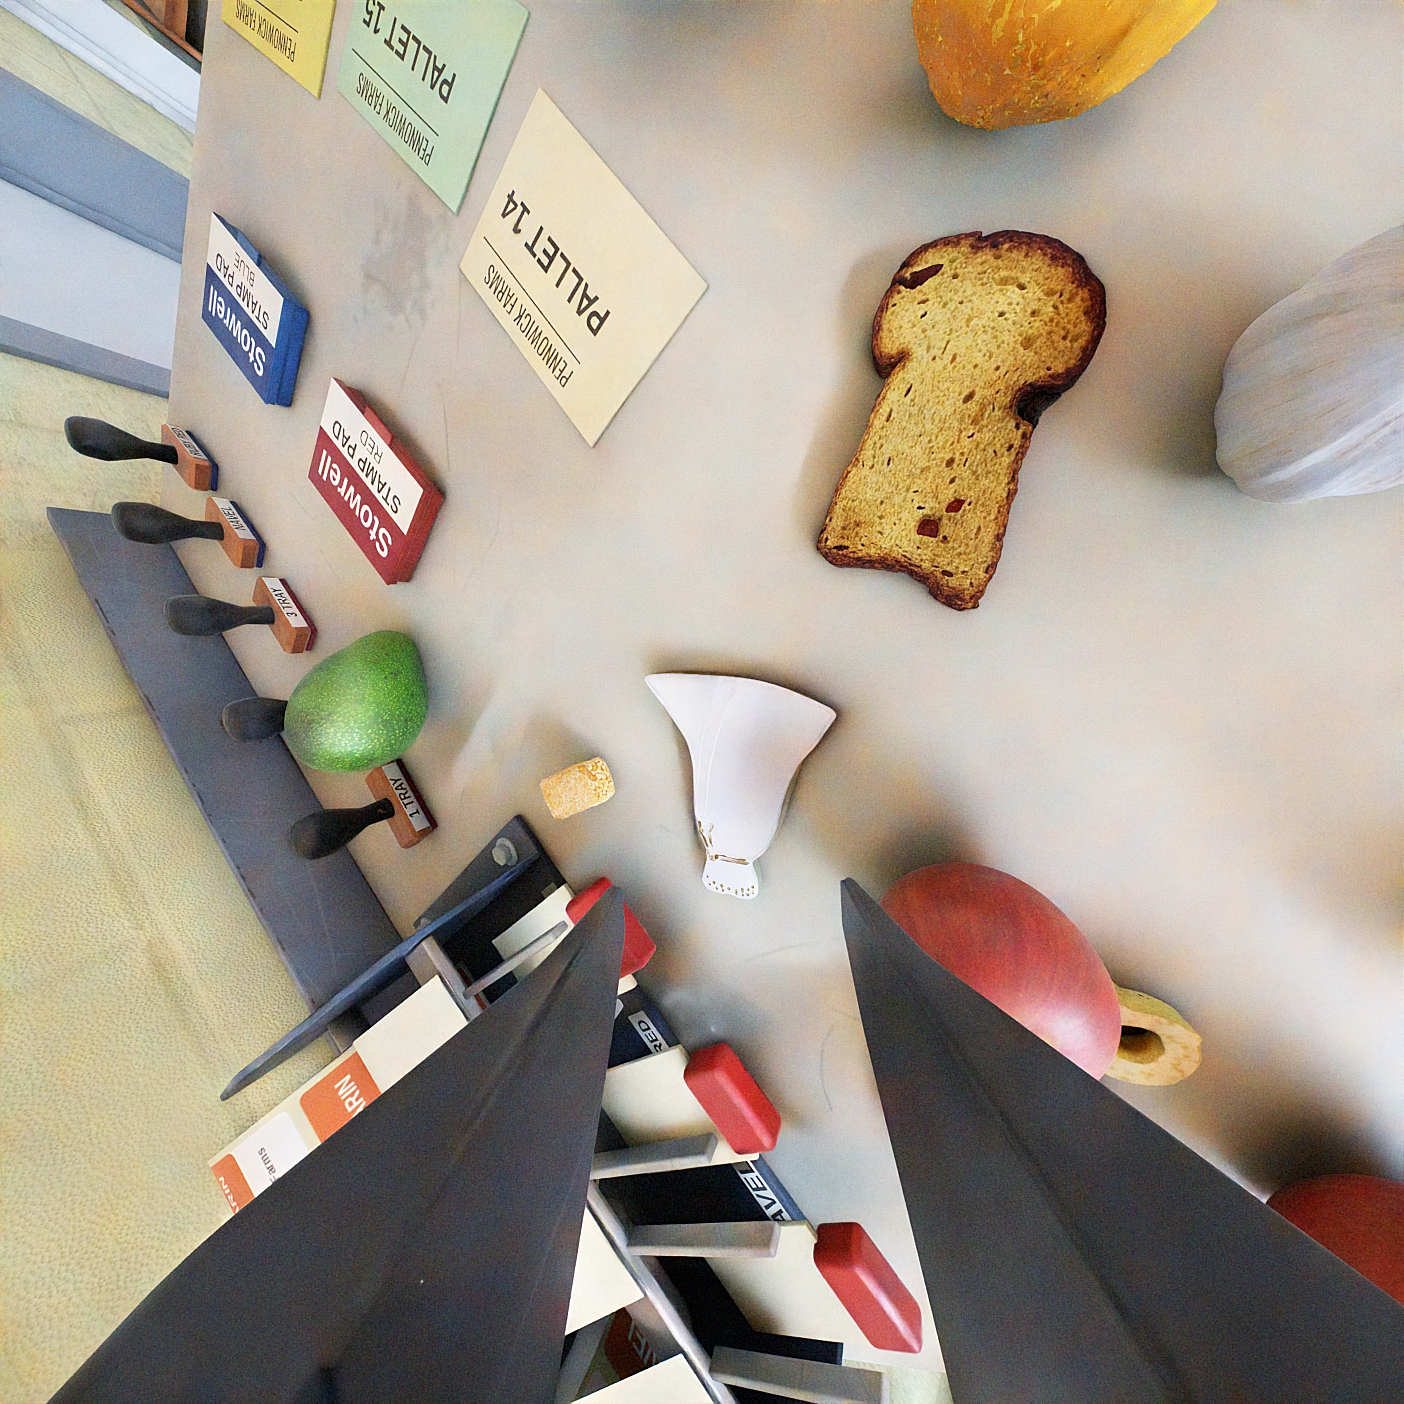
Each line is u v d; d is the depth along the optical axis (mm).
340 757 216
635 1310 175
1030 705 142
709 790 193
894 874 172
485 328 210
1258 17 95
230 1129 268
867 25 126
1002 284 119
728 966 219
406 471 233
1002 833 152
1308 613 110
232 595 398
